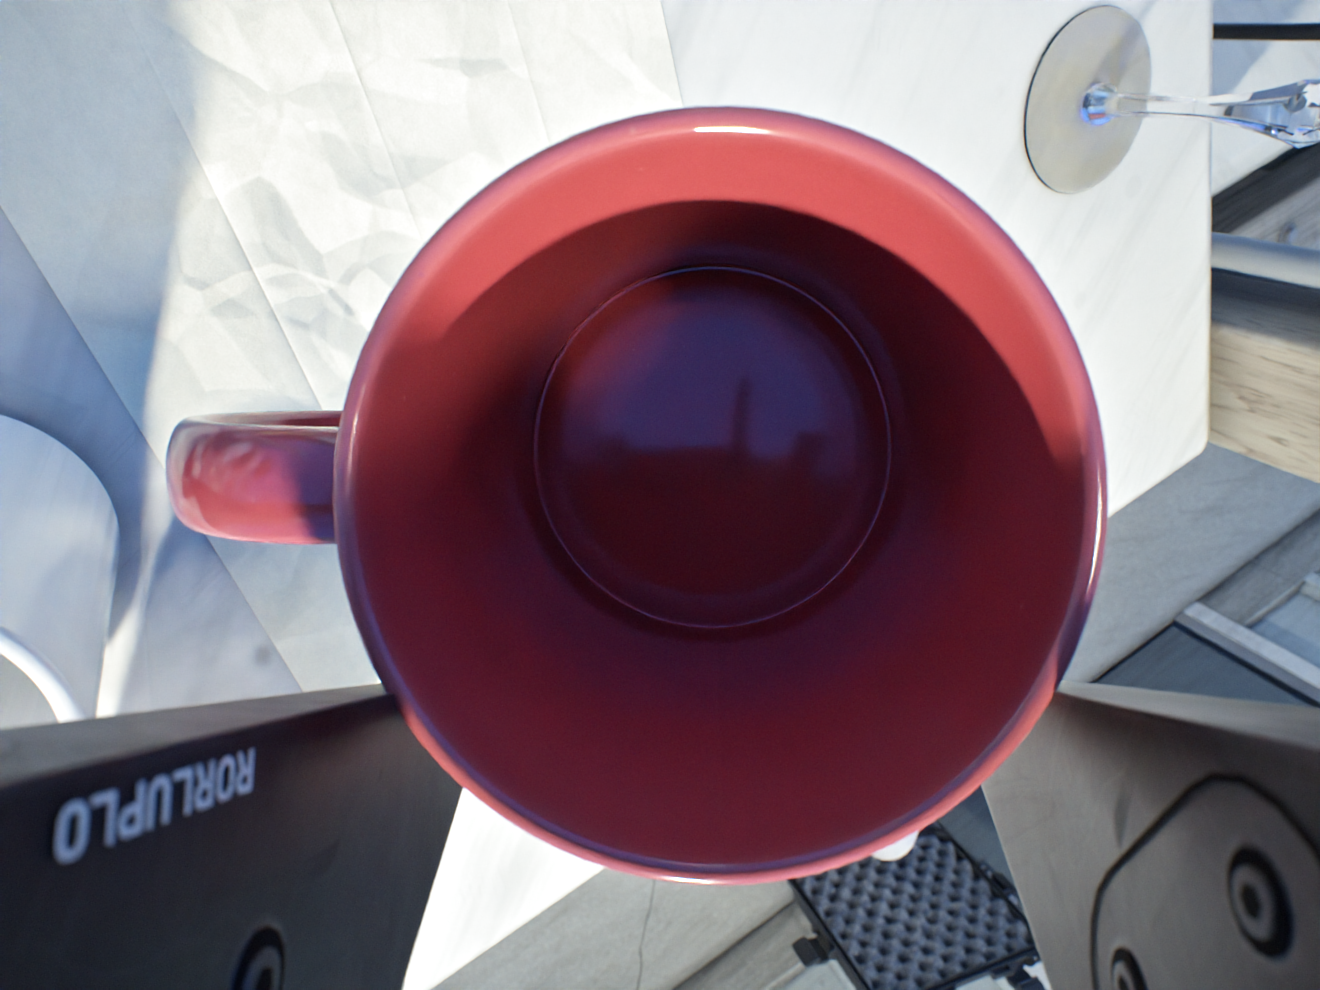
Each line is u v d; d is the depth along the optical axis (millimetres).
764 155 94
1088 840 83
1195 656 2167
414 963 425
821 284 164
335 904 80
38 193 248
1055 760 91
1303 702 1988
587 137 88
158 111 252
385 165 283
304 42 261
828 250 134
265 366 291
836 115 347
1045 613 95
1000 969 1591
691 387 183
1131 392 493
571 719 123
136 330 271
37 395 267
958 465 134
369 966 87
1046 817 94
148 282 268
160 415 283
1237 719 66
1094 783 82
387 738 93
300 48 261
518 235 102
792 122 87
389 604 99
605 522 187
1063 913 90
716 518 186
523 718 114
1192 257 472
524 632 137
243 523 108
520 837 423
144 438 284
